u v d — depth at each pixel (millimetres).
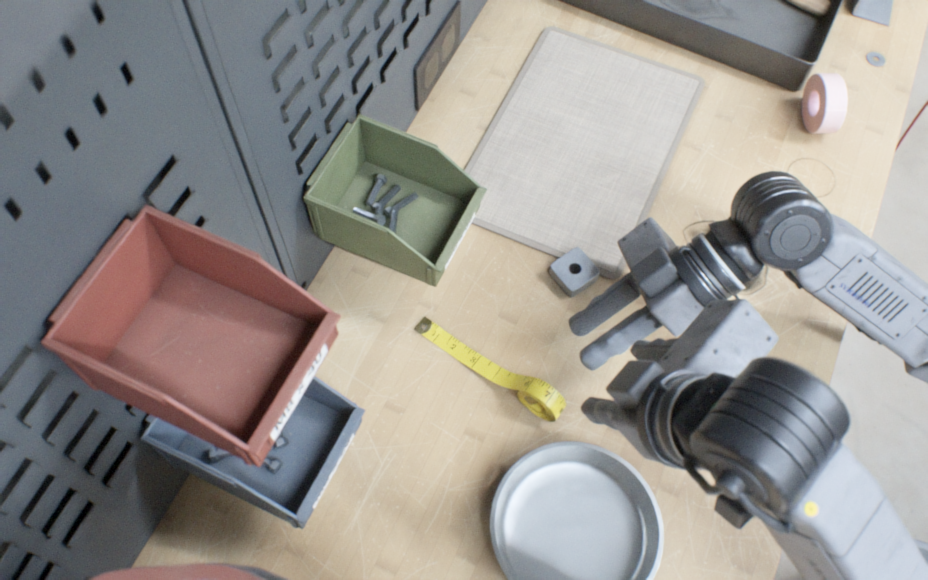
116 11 476
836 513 514
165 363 589
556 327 903
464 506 814
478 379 875
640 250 837
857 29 1109
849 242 745
